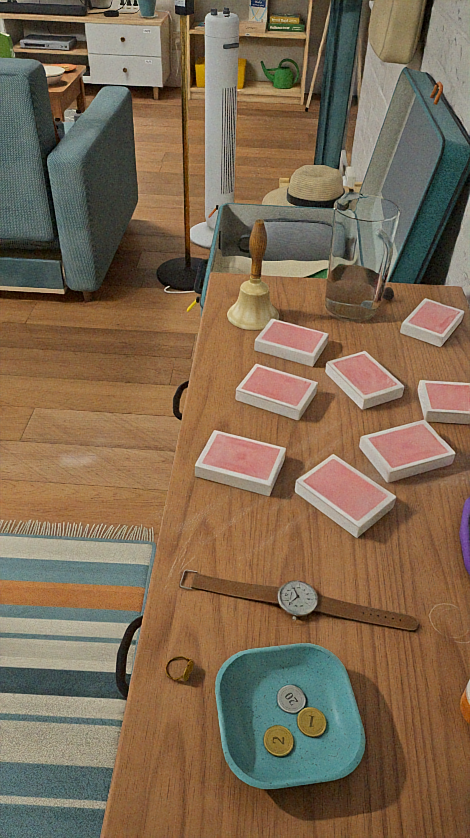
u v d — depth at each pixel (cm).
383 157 166.2
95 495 184.3
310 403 88.0
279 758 52.8
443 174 114.8
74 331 246.3
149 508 181.2
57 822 121.8
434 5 154.5
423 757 53.8
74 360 232.4
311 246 169.9
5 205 234.7
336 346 98.4
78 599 157.8
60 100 335.8
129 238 306.3
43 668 144.4
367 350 97.8
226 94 264.3
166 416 210.8
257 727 54.6
